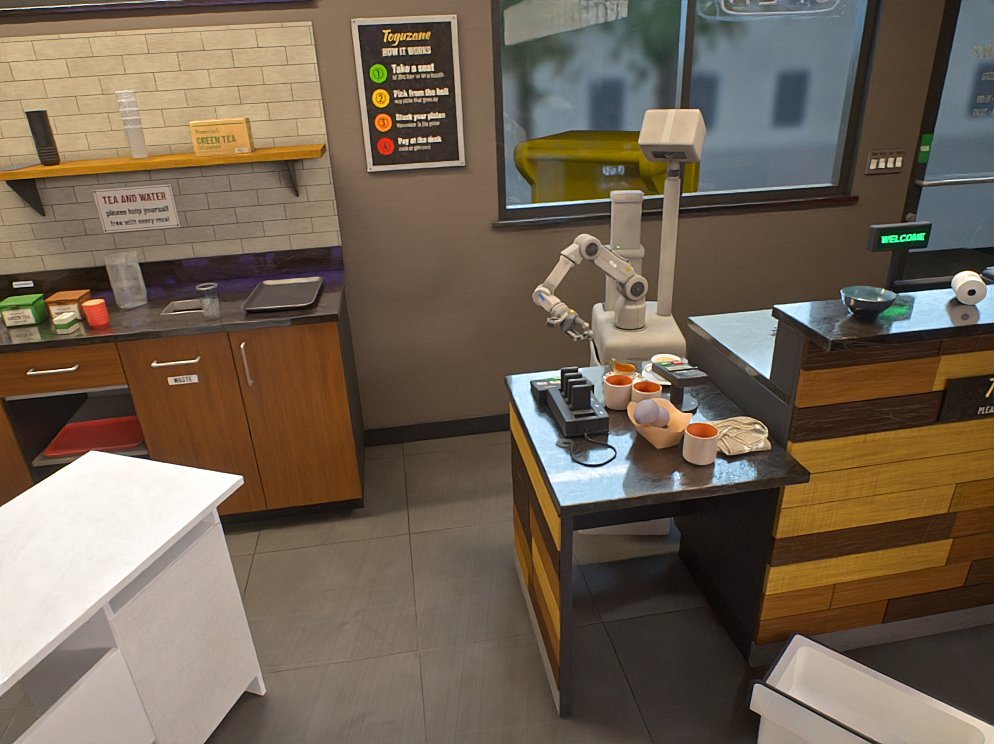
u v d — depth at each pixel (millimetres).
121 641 1432
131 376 2345
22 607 1261
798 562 1815
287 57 2528
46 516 1532
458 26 2581
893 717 1725
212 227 2742
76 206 2627
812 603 1895
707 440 1579
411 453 3204
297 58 2535
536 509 1859
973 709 1813
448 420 3282
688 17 2739
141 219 2684
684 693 1913
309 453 2580
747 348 1904
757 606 1897
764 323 2077
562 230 2985
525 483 2001
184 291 2690
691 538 2318
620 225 2383
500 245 2970
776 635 1925
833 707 1829
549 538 1714
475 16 2576
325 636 2173
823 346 1451
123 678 1450
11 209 2594
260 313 2388
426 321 3064
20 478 2438
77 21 2379
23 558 1395
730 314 2163
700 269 3168
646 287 2267
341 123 2661
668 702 1888
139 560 1375
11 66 2397
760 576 1862
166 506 1550
